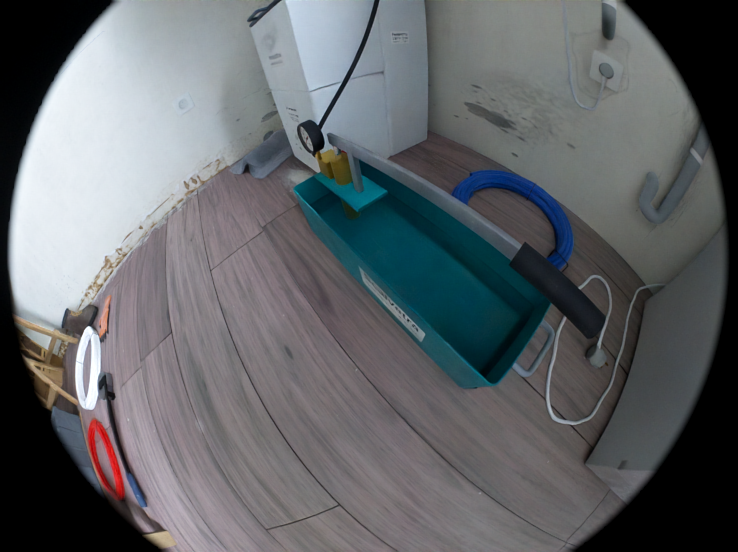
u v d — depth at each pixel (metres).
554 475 0.158
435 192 0.235
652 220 0.213
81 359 0.324
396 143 0.676
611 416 0.175
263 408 0.325
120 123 0.371
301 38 0.291
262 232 0.582
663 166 0.144
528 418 0.253
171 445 0.245
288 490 0.225
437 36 0.458
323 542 0.147
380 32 0.365
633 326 0.263
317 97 0.418
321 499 0.216
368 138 0.594
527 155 0.533
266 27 0.307
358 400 0.328
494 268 0.350
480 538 0.114
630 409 0.127
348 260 0.401
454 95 0.600
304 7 0.235
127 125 0.404
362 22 0.322
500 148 0.603
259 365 0.376
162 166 0.644
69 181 0.258
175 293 0.501
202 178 0.830
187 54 0.407
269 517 0.177
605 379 0.233
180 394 0.331
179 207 0.777
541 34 0.229
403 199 0.463
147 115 0.455
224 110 0.703
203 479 0.209
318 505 0.207
